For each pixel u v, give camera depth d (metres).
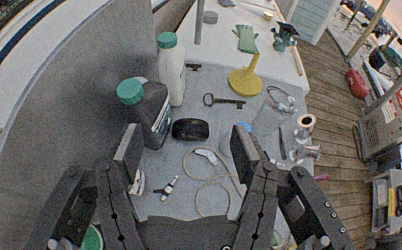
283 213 0.075
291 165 0.418
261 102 0.515
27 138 0.132
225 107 0.494
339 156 1.383
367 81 2.002
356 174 1.279
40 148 0.157
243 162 0.091
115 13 0.261
